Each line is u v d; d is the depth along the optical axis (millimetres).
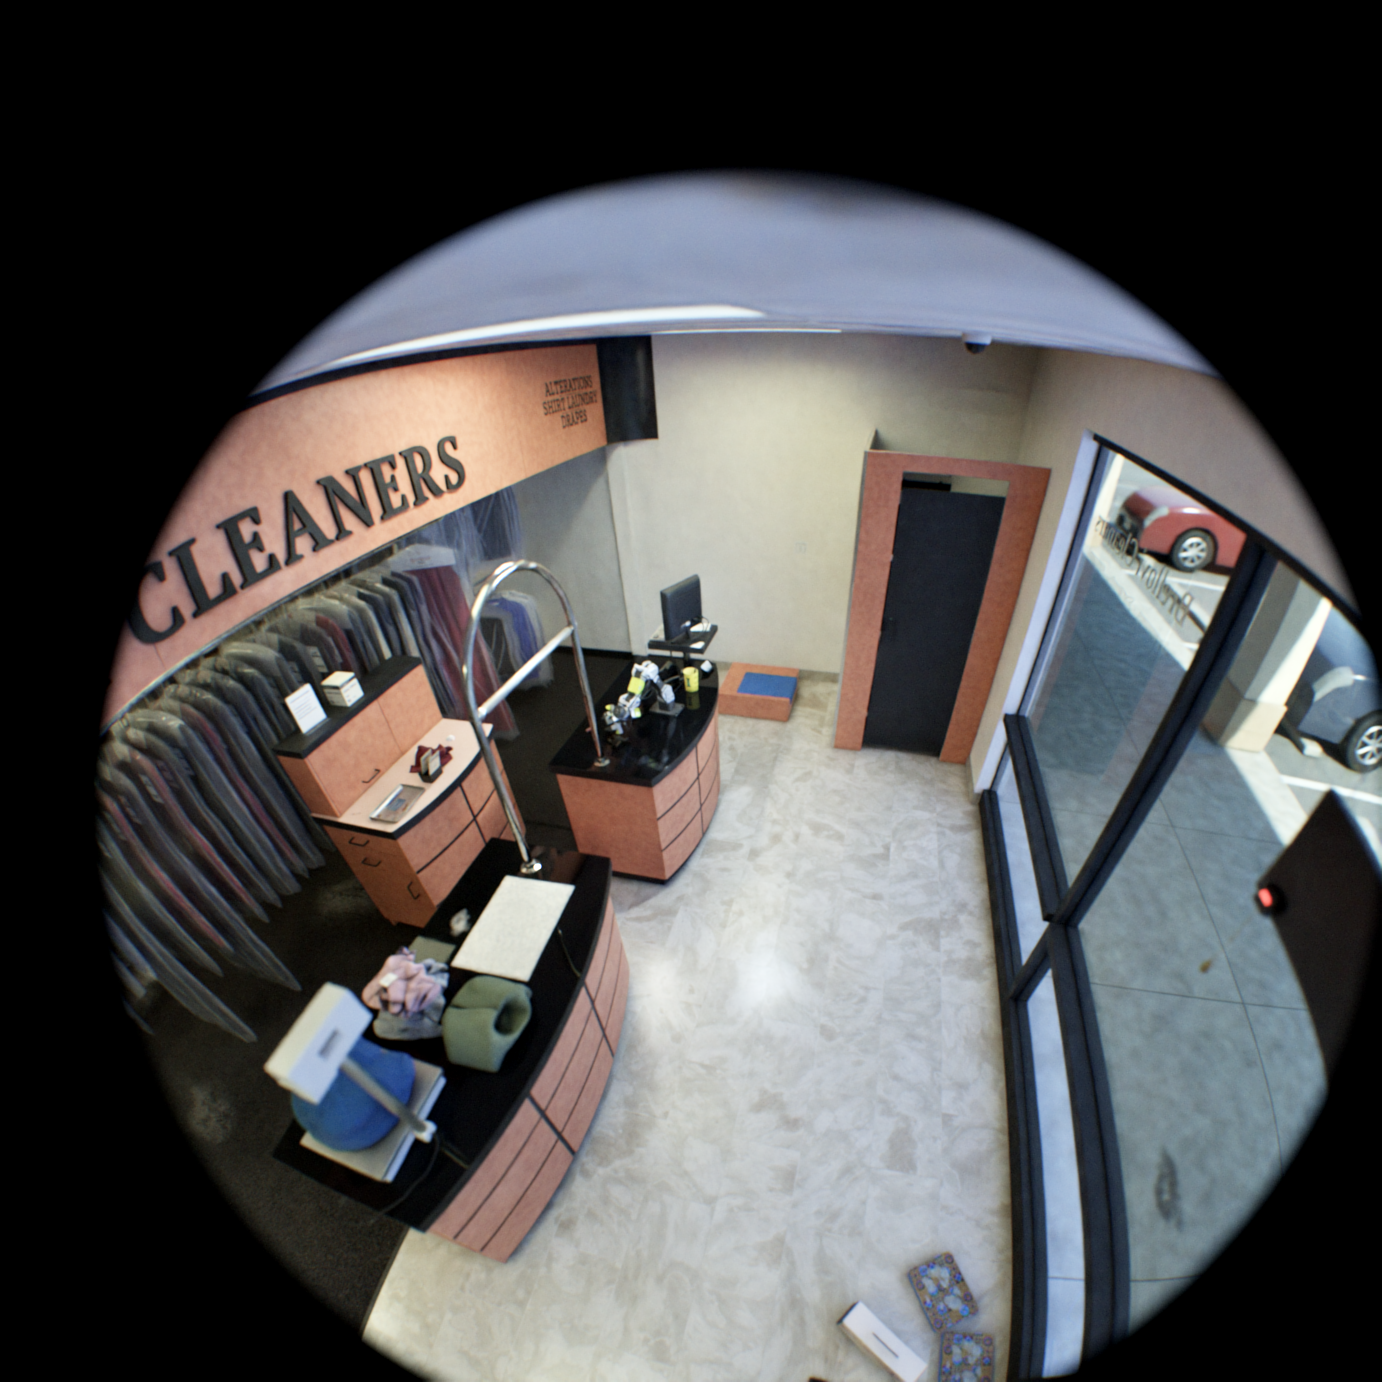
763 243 354
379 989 1824
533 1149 1945
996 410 3669
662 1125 2492
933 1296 1940
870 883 3549
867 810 4058
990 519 3252
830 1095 2590
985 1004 2920
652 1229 2173
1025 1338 1723
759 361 3809
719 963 3127
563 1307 1947
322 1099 1349
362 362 1919
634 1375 1778
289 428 1747
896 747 4628
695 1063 2710
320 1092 1154
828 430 4031
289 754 2373
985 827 3800
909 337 3502
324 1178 1490
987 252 323
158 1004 2799
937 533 3382
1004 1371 1730
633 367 3955
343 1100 1377
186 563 1496
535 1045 1848
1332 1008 831
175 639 1537
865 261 401
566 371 3421
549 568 5298
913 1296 1973
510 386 2932
